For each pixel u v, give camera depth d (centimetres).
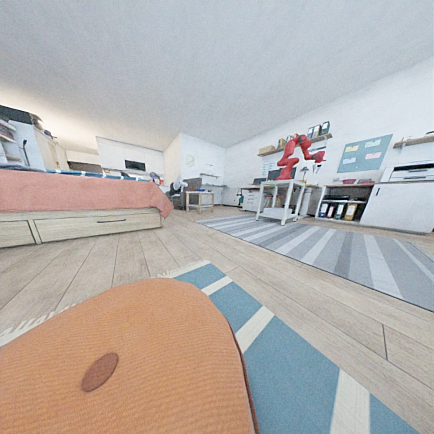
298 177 237.3
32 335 19.6
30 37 122.3
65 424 12.4
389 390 21.3
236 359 19.0
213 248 76.5
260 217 197.1
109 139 348.7
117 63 144.4
